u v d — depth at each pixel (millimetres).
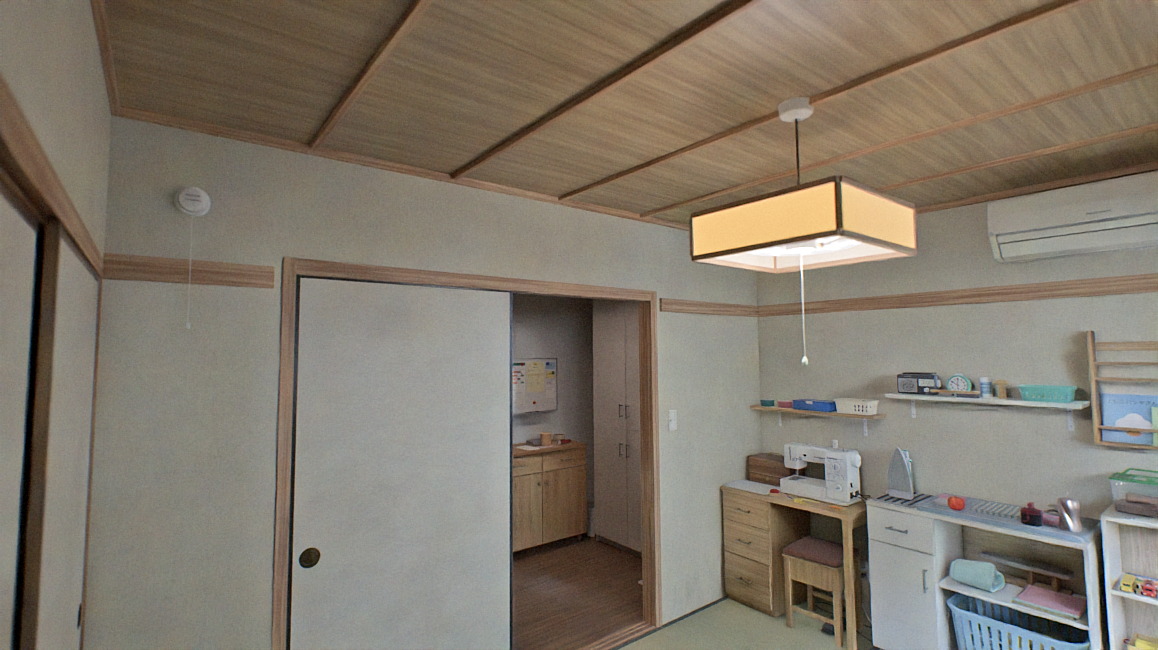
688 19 1299
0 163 687
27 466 1554
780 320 3693
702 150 2146
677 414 3260
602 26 1324
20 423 910
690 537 3268
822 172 2421
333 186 2118
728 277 3650
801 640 2903
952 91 1671
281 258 1990
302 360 2037
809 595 3226
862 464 3234
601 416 4433
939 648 2545
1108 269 2425
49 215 977
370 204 2202
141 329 1731
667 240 3295
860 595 3026
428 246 2345
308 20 1292
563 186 2598
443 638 2311
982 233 2802
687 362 3343
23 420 930
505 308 2594
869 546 2799
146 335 1738
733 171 2399
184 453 1781
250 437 1898
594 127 1919
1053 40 1398
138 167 1750
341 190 2135
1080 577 2441
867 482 3207
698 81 1597
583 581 3670
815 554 2962
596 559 4058
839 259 1863
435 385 2354
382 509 2186
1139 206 2193
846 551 2815
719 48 1424
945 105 1766
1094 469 2438
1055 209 2399
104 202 1635
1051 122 1905
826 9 1265
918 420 3005
